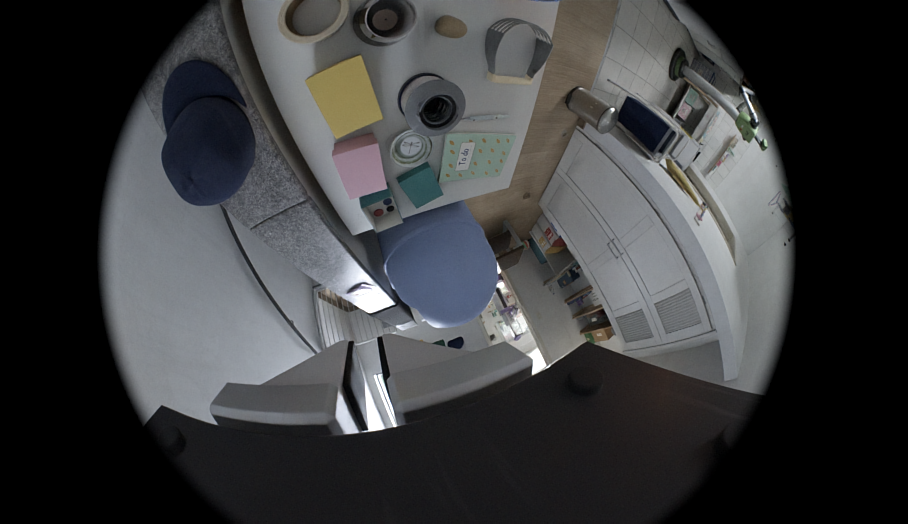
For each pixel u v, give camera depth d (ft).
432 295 2.094
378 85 0.840
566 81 3.159
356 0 0.358
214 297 2.195
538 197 7.608
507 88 1.093
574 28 1.844
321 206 1.412
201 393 1.018
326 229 1.383
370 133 1.082
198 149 0.296
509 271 10.944
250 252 3.763
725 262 1.940
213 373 1.494
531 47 0.809
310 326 5.710
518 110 1.292
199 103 0.220
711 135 2.716
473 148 1.478
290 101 0.673
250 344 2.799
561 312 9.817
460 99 0.907
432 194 1.722
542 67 0.962
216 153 0.382
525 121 1.409
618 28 1.519
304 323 5.420
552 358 8.704
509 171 1.933
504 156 1.669
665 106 4.068
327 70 0.548
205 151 0.328
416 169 1.471
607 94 3.585
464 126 1.303
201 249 2.057
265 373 2.846
